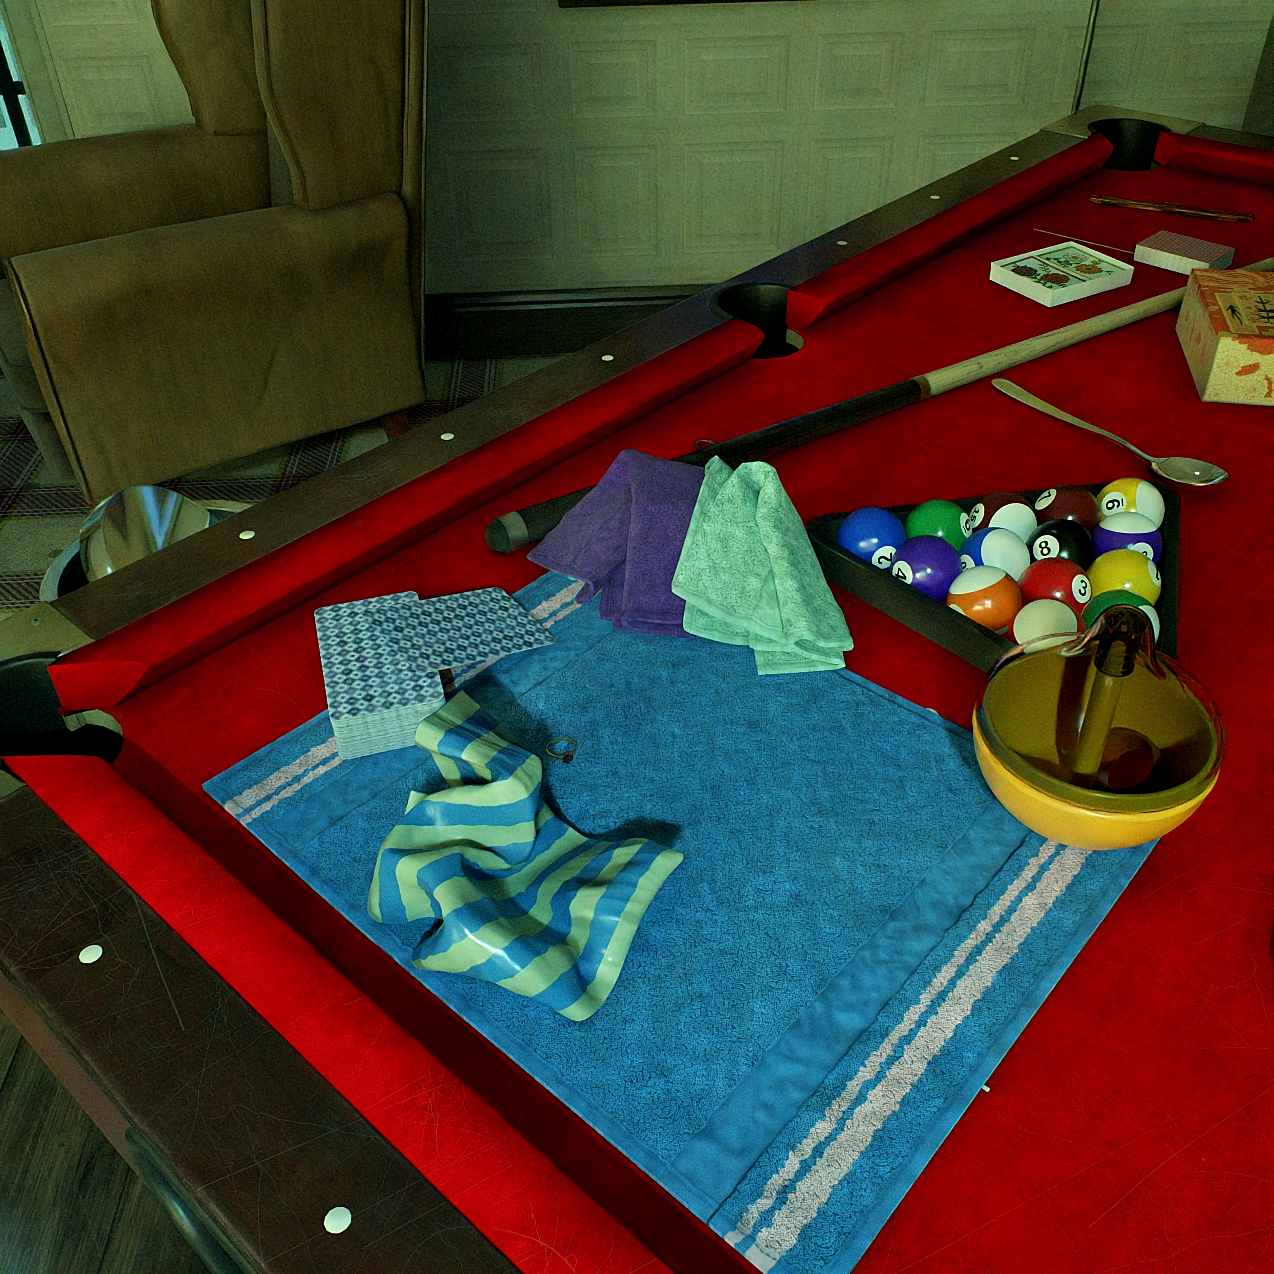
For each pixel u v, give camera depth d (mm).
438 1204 500
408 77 1993
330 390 2193
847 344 1231
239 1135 525
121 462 2044
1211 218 1491
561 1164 552
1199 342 1148
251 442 2160
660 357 1126
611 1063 588
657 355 1131
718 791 731
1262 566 912
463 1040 604
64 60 2540
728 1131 559
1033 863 682
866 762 748
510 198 2763
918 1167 544
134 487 1265
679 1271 514
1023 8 2579
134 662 787
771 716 783
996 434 1079
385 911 640
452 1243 487
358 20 1886
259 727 790
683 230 2830
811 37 2591
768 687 806
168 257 1892
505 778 627
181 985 587
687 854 692
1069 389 1144
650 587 850
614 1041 597
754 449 1029
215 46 2303
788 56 2612
